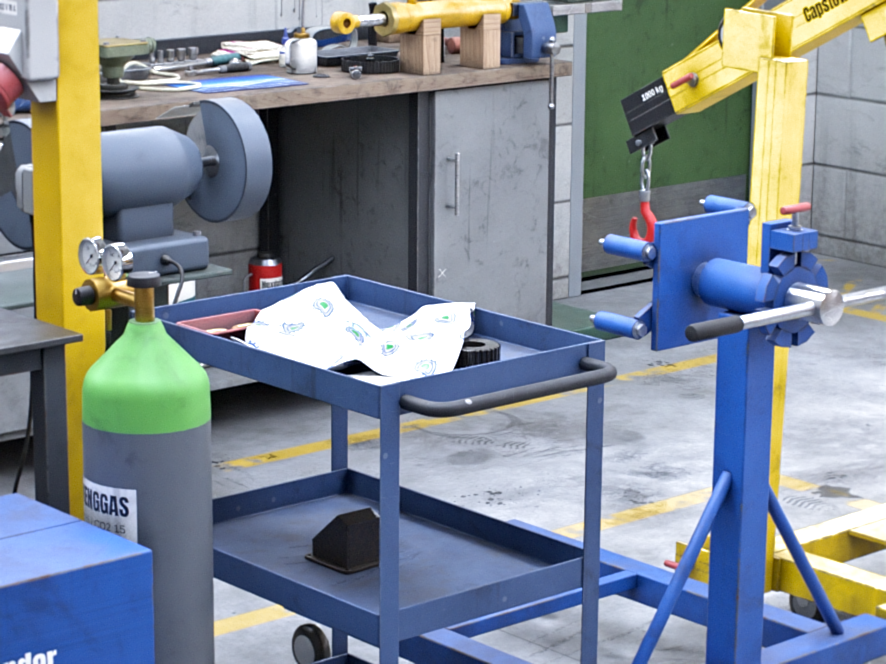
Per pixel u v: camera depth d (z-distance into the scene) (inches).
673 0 326.63
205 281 276.19
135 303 135.09
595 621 151.30
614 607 201.23
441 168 257.80
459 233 261.18
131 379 133.37
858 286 323.19
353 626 141.30
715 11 332.40
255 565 147.70
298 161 274.27
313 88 243.54
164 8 265.75
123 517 134.64
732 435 162.69
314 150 271.83
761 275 159.35
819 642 172.91
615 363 281.32
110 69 234.46
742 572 164.37
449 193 259.19
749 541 164.25
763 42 179.84
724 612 165.66
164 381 133.54
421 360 145.58
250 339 150.34
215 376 247.27
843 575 185.87
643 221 330.49
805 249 157.31
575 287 315.27
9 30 148.78
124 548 130.53
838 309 156.87
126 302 135.95
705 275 162.28
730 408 162.46
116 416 133.45
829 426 255.83
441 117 256.50
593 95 320.00
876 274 330.77
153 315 135.36
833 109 337.78
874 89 331.91
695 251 163.37
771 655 170.36
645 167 328.91
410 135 256.71
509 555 155.35
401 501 163.94
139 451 133.67
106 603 129.01
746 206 166.79
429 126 256.78
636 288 320.60
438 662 172.68
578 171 311.80
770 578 190.18
